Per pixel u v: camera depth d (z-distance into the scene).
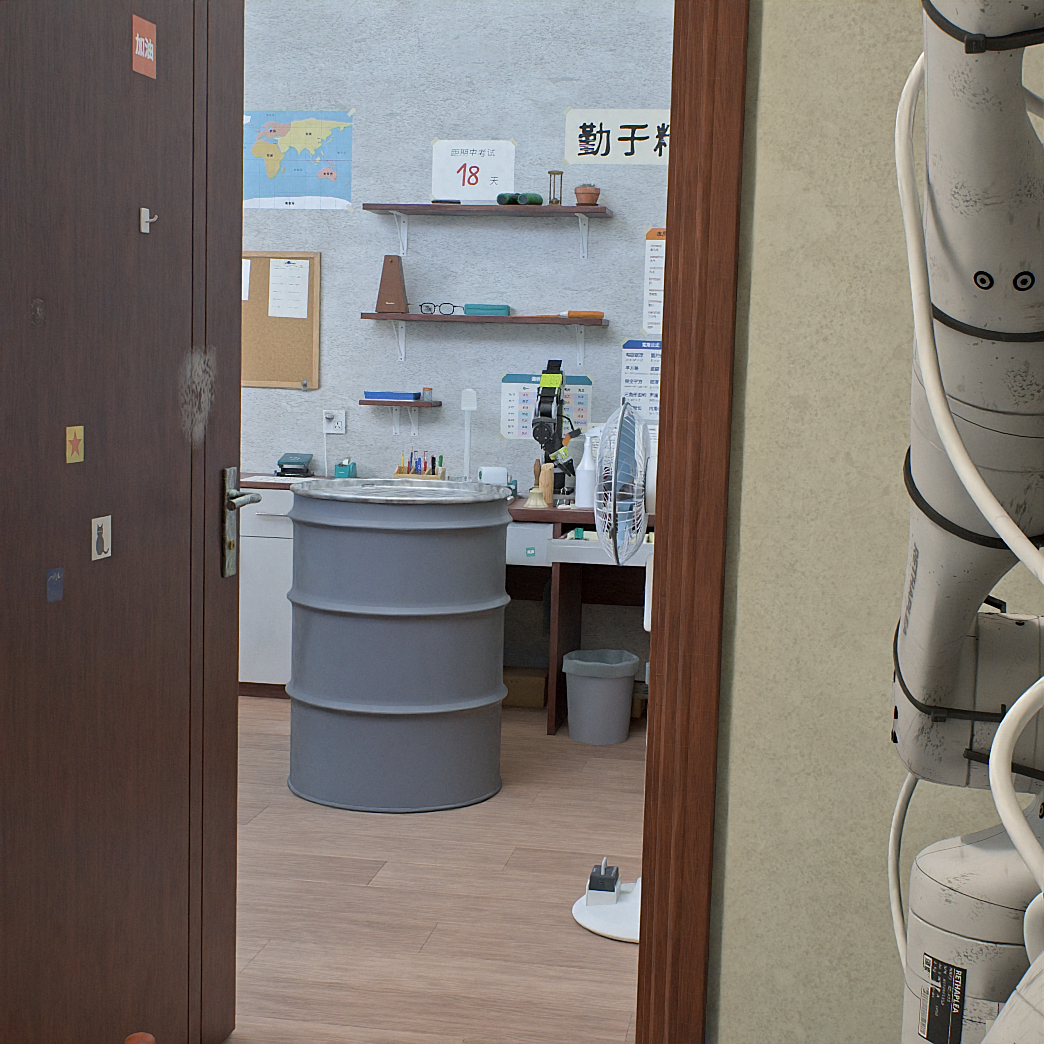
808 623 1.670
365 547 4.312
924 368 0.615
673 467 1.664
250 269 5.930
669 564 1.676
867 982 1.699
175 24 2.493
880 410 1.635
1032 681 0.790
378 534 4.299
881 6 1.594
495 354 5.817
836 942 1.700
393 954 3.368
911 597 0.773
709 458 1.653
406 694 4.351
